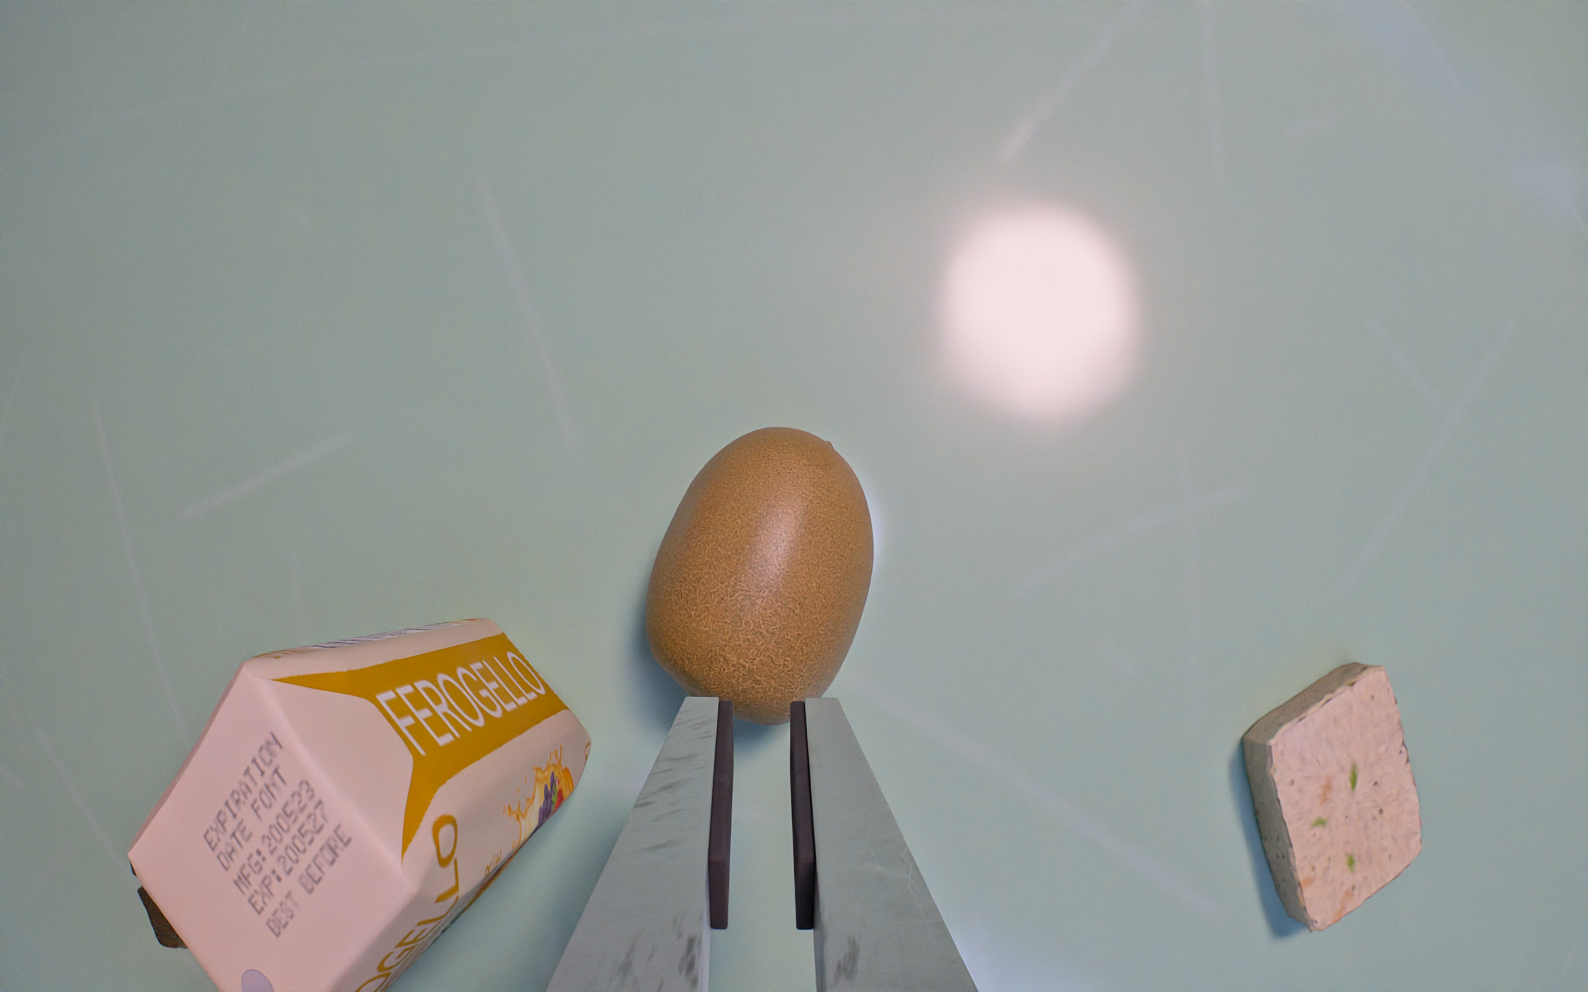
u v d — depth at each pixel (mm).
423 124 214
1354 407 207
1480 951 195
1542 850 196
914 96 214
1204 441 207
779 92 214
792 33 215
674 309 210
